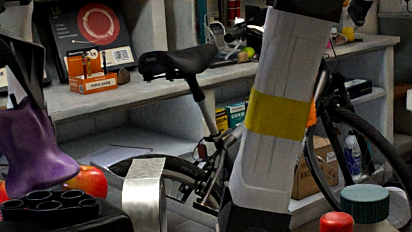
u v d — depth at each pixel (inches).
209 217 39.89
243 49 111.26
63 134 109.79
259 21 111.53
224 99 132.86
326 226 15.37
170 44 116.68
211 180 79.97
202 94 80.08
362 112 140.70
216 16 126.31
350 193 20.77
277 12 23.48
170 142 105.48
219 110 105.45
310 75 24.24
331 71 145.14
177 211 41.26
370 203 20.03
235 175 25.88
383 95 135.40
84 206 25.19
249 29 92.23
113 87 94.36
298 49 23.86
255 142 24.75
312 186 124.53
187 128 105.43
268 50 24.16
